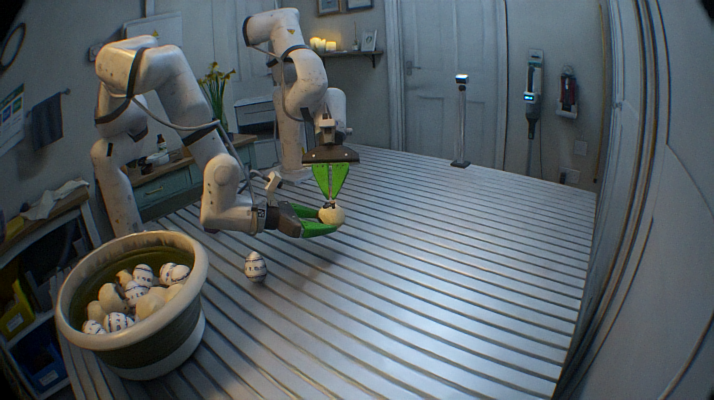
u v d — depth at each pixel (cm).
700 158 19.7
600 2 126.3
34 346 88.9
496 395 40.4
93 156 64.6
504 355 47.0
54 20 74.3
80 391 34.3
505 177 113.8
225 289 66.1
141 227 80.8
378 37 233.7
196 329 50.3
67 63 97.3
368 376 46.3
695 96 19.2
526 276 64.3
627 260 55.3
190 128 56.8
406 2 215.5
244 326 56.4
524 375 42.6
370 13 228.6
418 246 78.0
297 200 105.7
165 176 136.4
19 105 74.3
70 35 91.2
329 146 79.8
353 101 271.7
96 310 45.2
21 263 85.3
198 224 93.4
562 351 45.1
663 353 19.5
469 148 234.3
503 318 54.6
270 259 77.4
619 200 95.7
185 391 41.8
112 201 71.2
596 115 160.8
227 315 59.2
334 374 48.2
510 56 182.0
